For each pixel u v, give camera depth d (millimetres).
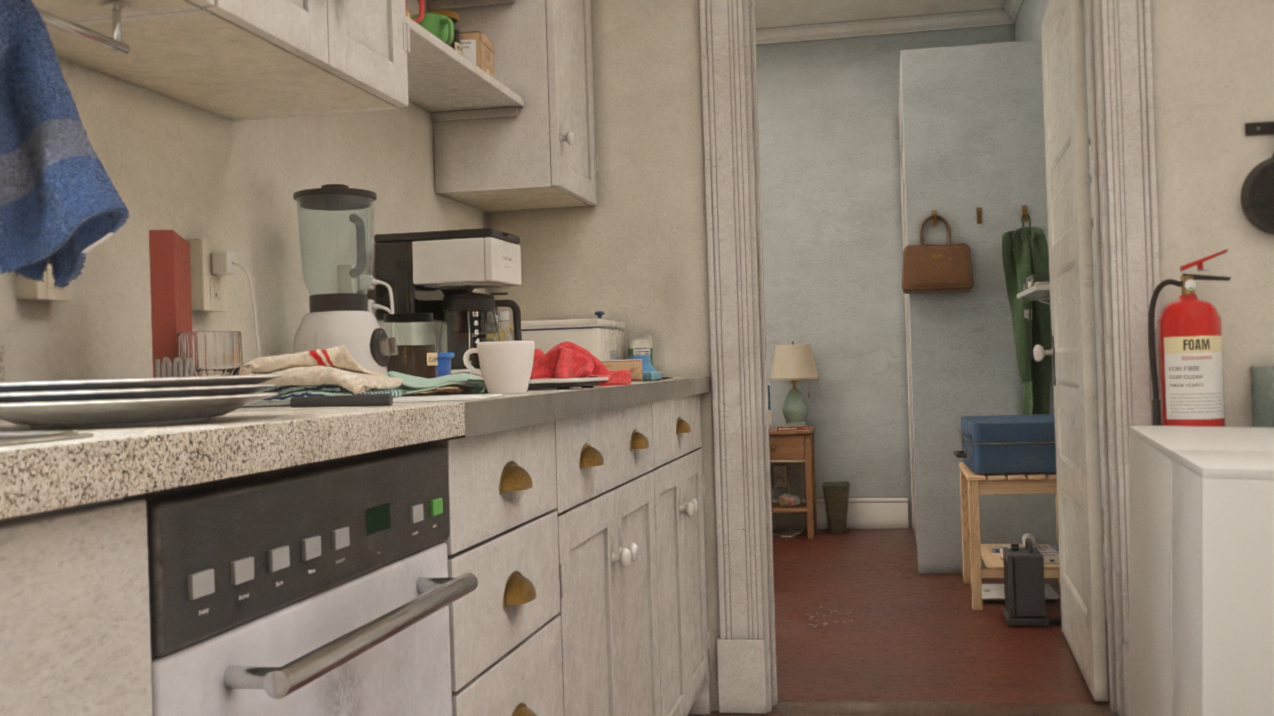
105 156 1823
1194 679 1944
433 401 1555
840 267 7056
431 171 3137
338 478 1167
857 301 7038
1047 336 5325
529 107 3107
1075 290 3570
